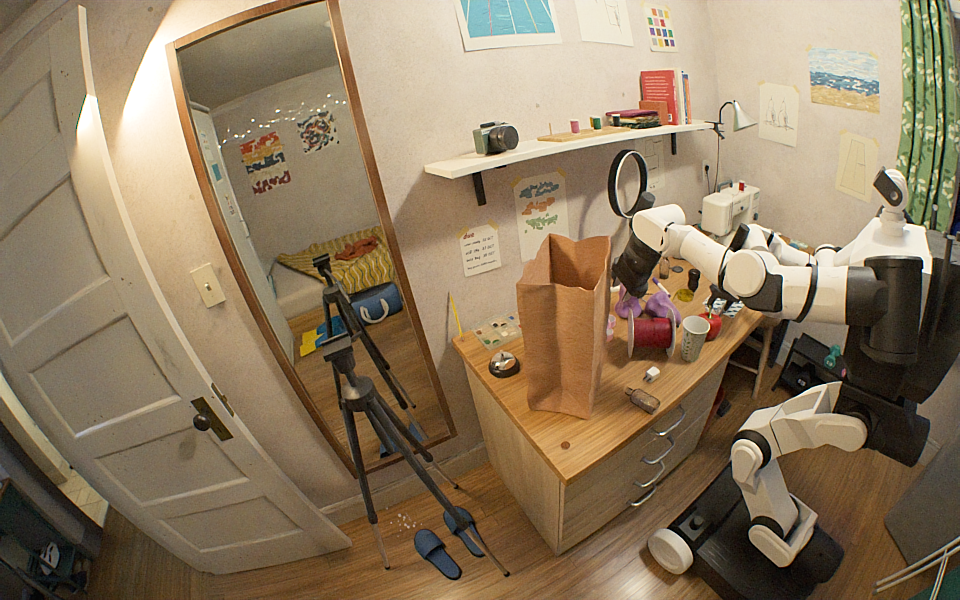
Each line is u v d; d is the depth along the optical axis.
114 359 0.611
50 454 1.327
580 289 0.621
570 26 0.925
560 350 0.737
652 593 0.837
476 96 0.917
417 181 0.951
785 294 0.402
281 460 1.102
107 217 0.494
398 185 0.934
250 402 0.973
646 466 0.979
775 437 0.641
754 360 1.605
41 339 0.467
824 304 0.336
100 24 0.362
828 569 0.416
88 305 0.528
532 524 1.229
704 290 1.097
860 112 0.673
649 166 1.299
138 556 1.033
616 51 1.028
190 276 0.765
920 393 0.232
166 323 0.645
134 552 1.048
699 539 0.814
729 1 0.982
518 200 1.107
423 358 1.157
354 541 1.260
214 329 0.846
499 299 1.227
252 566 1.090
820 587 0.509
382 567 1.143
